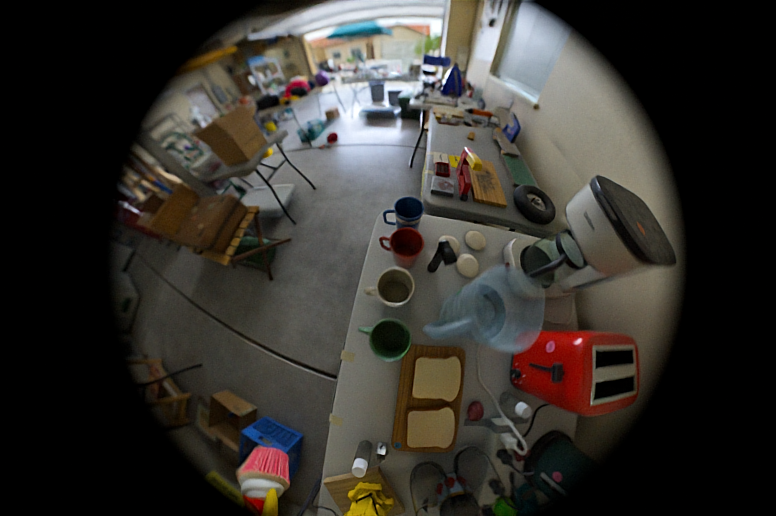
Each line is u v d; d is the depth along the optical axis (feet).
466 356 1.054
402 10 5.582
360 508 0.408
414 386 0.904
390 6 4.852
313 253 4.153
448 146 2.191
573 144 1.225
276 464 0.297
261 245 3.326
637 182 0.572
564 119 1.262
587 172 1.104
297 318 3.435
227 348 2.990
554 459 0.469
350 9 4.873
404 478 0.657
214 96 7.949
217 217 2.093
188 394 2.146
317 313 3.494
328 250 4.178
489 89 3.498
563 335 0.654
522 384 0.788
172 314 3.229
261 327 3.304
